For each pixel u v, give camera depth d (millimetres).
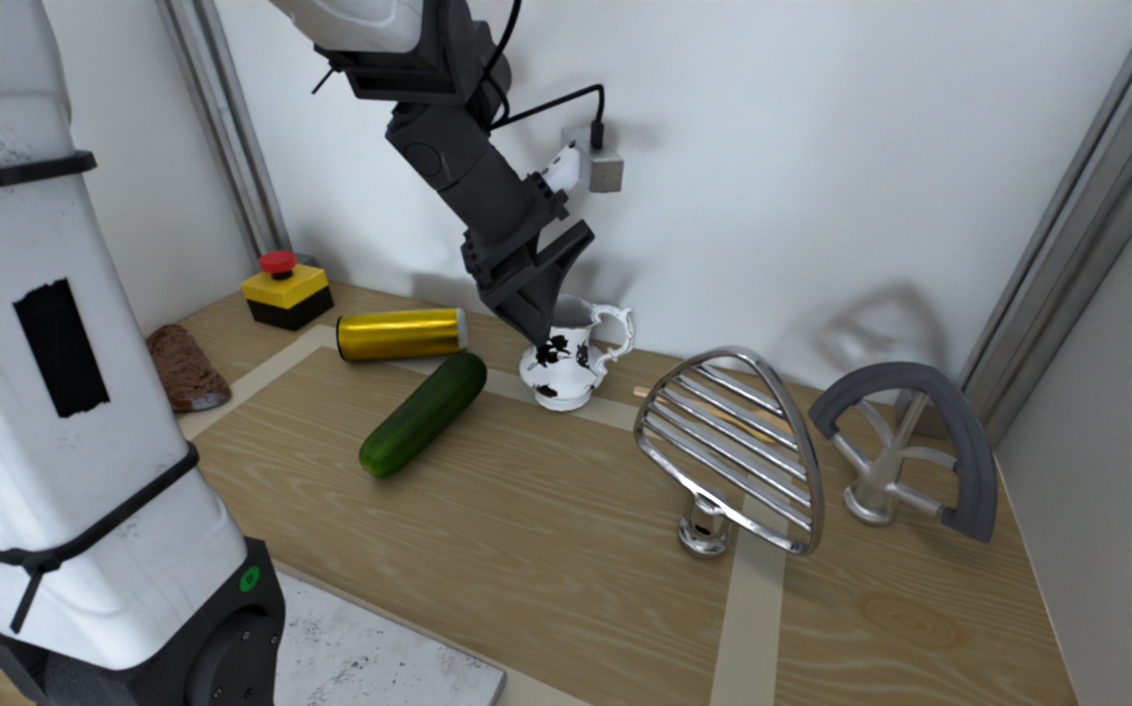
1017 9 358
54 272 146
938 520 427
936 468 472
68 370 153
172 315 658
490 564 392
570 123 512
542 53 487
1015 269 436
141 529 180
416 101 346
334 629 342
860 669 334
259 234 705
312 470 466
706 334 579
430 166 374
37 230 141
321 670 321
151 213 611
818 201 467
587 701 318
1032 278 405
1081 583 339
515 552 401
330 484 454
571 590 376
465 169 378
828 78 417
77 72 522
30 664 192
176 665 193
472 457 480
